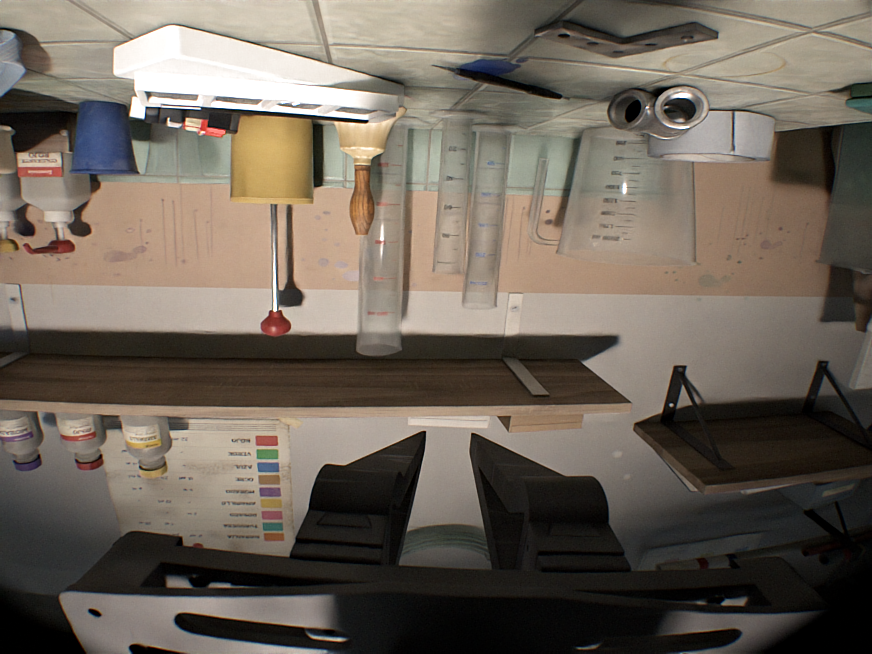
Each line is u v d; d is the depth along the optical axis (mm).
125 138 488
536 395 628
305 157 570
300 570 94
